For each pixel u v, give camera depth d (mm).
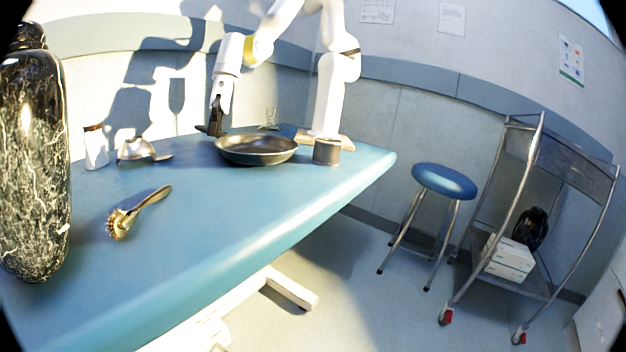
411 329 676
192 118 763
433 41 845
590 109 359
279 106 1186
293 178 416
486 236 846
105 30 287
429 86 933
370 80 1119
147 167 361
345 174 479
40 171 62
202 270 180
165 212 244
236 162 430
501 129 790
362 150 734
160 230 210
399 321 717
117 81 430
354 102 1216
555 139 344
